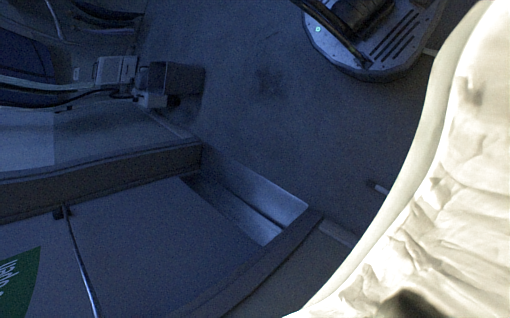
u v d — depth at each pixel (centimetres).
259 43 109.8
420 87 64.7
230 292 55.8
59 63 142.1
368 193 90.0
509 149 5.9
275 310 54.3
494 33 5.7
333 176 99.8
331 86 91.8
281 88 107.9
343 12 48.8
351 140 91.2
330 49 65.6
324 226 98.2
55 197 73.0
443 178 7.4
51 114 125.9
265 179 125.5
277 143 116.0
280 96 109.2
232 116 132.2
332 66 89.2
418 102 67.3
